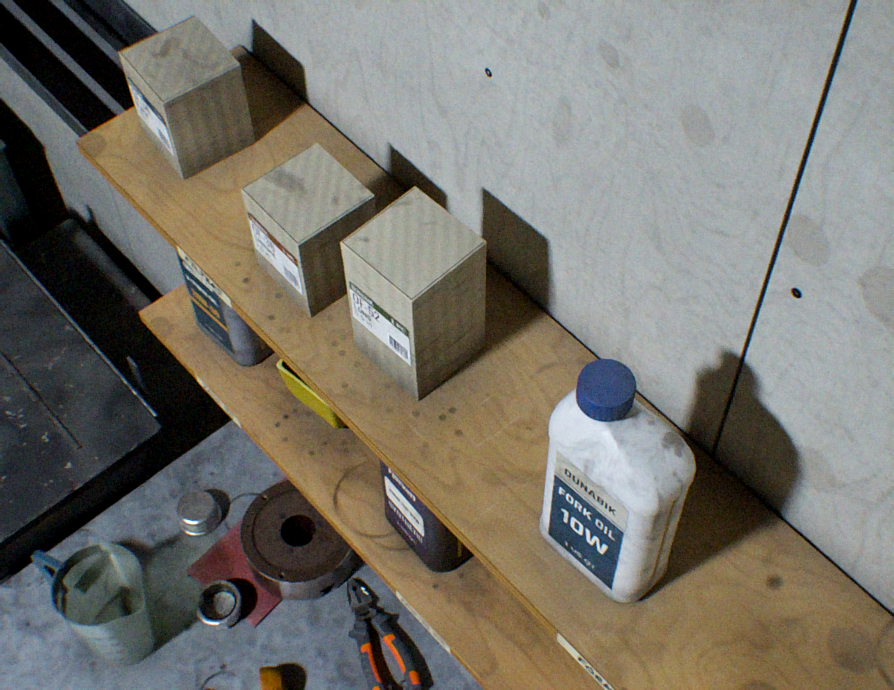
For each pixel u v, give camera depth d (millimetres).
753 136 831
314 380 1164
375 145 1285
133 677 1777
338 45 1219
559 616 1040
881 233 793
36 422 1991
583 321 1160
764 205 864
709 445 1113
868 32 707
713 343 1013
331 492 1439
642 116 912
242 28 1373
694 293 992
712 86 834
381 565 1390
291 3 1245
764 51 778
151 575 1858
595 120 960
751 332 973
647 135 920
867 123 748
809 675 1011
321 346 1183
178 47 1242
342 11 1173
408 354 1097
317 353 1179
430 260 1047
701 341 1025
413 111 1179
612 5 865
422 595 1371
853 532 1017
